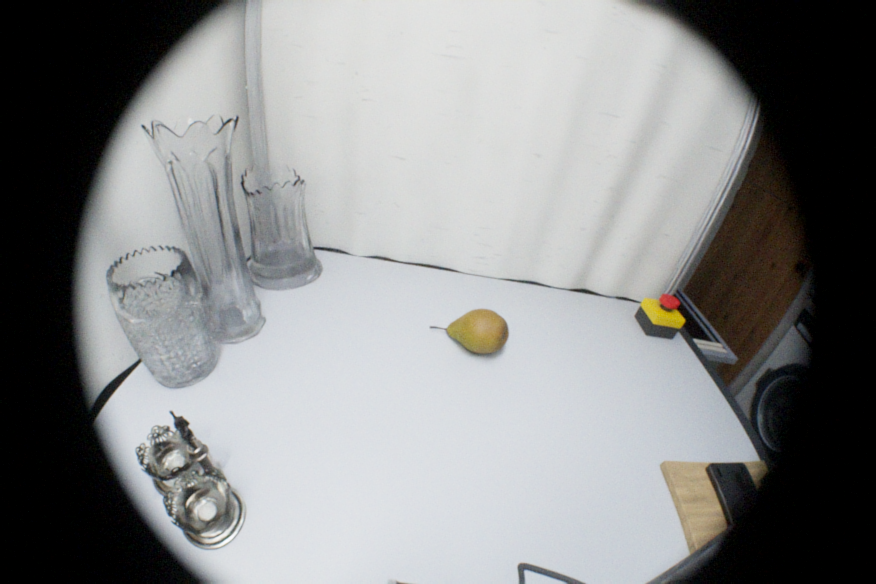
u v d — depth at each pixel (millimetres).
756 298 1398
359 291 637
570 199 655
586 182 631
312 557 276
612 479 385
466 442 405
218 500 282
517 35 500
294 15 497
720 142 556
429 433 408
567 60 509
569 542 318
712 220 616
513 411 455
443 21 495
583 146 594
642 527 336
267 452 353
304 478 337
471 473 372
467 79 546
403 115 589
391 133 609
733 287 1557
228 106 515
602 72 517
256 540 277
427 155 625
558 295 736
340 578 266
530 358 550
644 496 368
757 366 1404
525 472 382
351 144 621
